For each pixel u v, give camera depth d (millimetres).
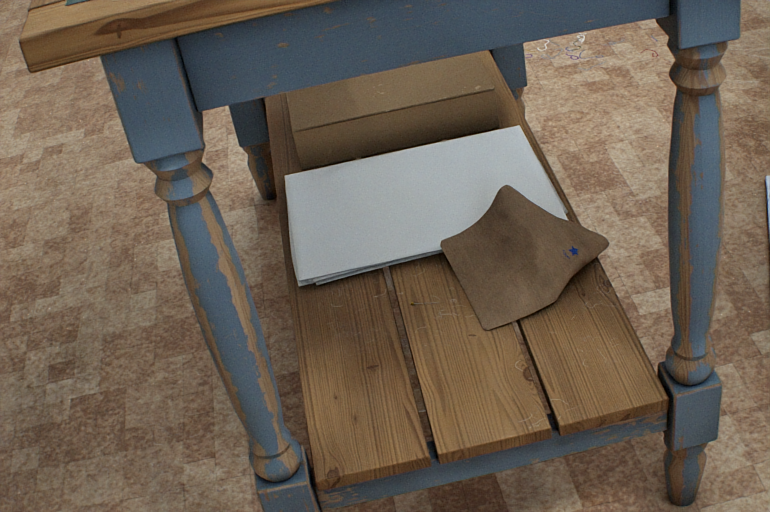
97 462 1451
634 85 2035
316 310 1311
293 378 1533
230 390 1009
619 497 1279
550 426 1108
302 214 1451
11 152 2206
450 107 1544
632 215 1715
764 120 1879
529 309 1242
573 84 2069
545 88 2071
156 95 799
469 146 1524
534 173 1448
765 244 1609
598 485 1299
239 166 2009
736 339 1459
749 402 1364
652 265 1611
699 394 1110
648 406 1112
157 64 784
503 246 1318
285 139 1643
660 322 1511
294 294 1342
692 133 916
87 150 2154
